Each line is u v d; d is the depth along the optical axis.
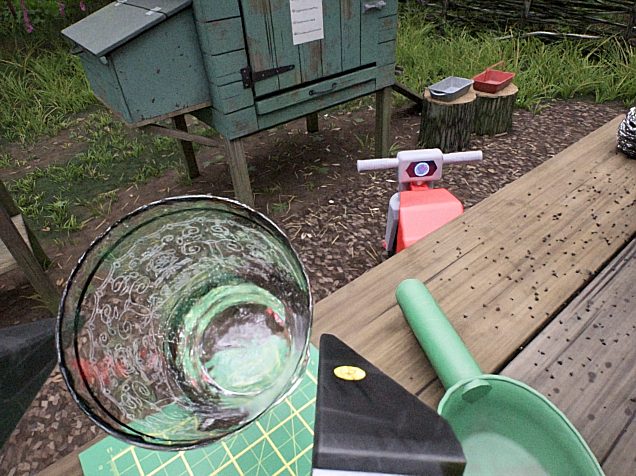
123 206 2.152
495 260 0.400
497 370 0.313
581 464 0.228
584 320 0.338
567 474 0.235
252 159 2.494
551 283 0.374
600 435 0.263
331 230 1.879
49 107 3.539
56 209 2.139
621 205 0.464
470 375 0.255
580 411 0.277
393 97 3.204
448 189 2.095
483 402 0.261
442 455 0.069
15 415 0.101
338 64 1.765
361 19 1.730
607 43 3.856
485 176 2.184
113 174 2.450
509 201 0.483
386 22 1.842
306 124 2.875
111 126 3.080
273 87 1.621
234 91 1.544
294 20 1.541
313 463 0.070
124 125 3.056
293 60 1.620
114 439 0.276
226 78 1.501
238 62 1.500
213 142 1.726
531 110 2.796
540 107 2.895
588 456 0.225
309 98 1.755
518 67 3.369
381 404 0.084
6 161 2.661
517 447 0.258
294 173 2.327
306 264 1.705
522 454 0.255
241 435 0.274
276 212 2.025
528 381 0.298
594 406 0.279
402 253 0.420
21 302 1.621
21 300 1.630
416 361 0.317
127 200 2.199
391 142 2.569
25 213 2.139
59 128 3.116
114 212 2.111
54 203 2.178
